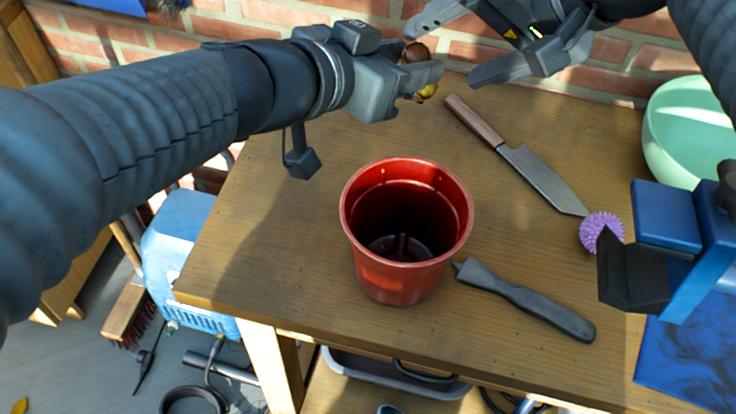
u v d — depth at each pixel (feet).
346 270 2.759
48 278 0.740
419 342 2.576
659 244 1.781
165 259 4.592
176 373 5.400
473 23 3.264
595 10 1.414
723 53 0.934
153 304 5.680
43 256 0.706
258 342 3.396
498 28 1.675
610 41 3.149
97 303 5.748
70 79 0.885
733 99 0.886
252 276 2.717
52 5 3.971
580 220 2.985
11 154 0.686
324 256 2.795
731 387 2.523
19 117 0.706
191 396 5.275
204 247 2.791
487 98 3.443
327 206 2.958
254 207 2.933
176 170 1.025
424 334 2.598
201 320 5.188
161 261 4.622
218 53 1.315
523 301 2.669
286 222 2.892
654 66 3.208
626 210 3.034
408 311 2.657
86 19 3.990
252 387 5.363
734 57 0.895
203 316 5.094
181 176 1.093
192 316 5.162
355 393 4.853
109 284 5.867
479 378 2.604
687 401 2.484
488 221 2.954
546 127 3.336
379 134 3.245
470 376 2.611
